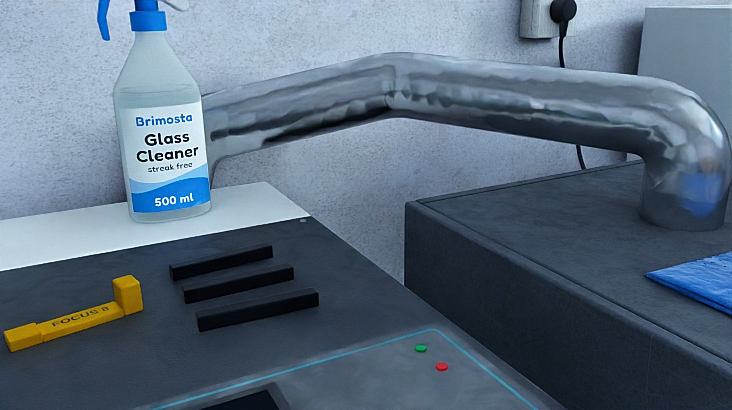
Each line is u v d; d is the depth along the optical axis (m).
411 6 0.883
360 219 0.944
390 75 0.721
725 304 0.452
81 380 0.382
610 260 0.544
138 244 0.595
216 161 0.741
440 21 0.912
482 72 0.678
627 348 0.448
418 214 0.682
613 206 0.682
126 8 0.715
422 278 0.697
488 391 0.366
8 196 0.713
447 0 0.907
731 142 0.951
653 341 0.426
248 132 0.716
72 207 0.748
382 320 0.448
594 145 0.643
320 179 0.893
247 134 0.717
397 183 0.957
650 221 0.629
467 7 0.927
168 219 0.660
